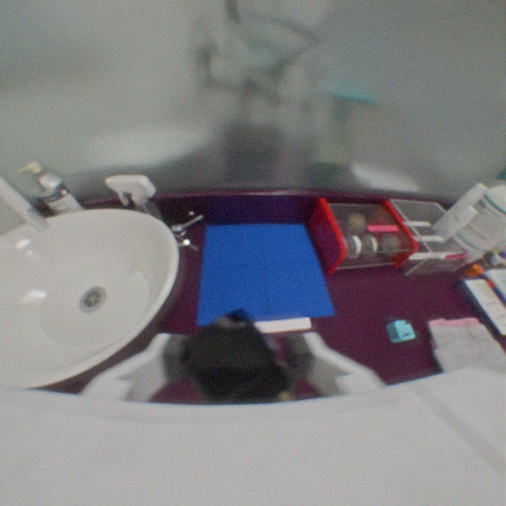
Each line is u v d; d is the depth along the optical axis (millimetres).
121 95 262
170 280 240
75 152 324
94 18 180
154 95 271
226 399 64
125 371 59
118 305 327
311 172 430
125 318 313
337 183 460
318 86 281
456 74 251
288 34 221
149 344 308
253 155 387
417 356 307
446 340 306
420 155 393
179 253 442
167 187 429
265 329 341
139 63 231
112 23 188
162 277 309
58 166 340
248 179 436
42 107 249
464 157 395
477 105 291
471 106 294
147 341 311
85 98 254
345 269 436
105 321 305
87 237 360
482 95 275
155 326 330
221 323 76
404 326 318
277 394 74
